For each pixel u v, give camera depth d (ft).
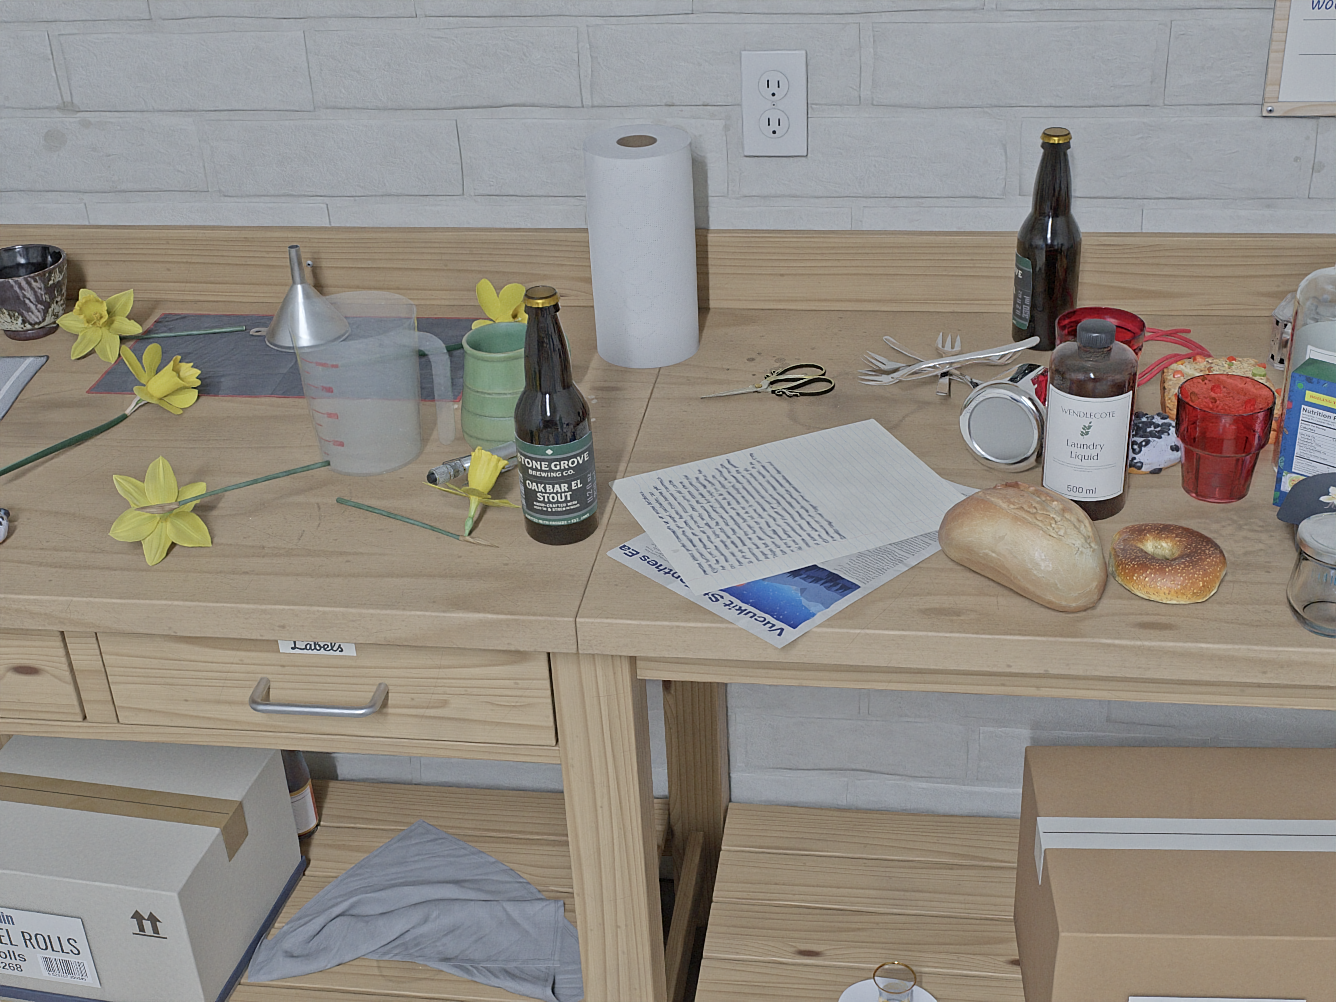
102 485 5.405
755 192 6.198
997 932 6.676
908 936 6.679
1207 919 5.504
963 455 5.312
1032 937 6.120
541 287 4.691
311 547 5.014
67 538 5.127
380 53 6.138
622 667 4.846
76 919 6.243
